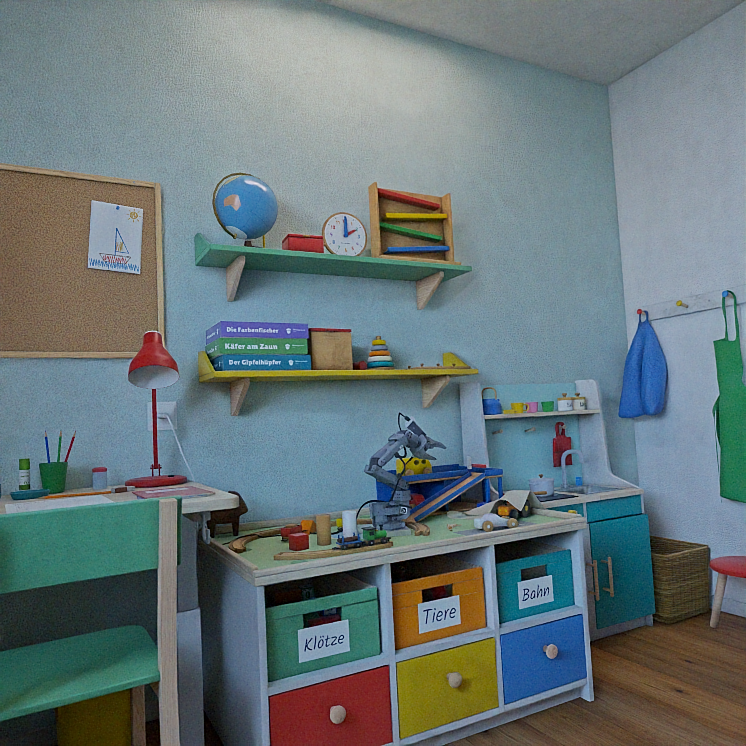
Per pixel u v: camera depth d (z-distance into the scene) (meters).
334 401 2.194
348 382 2.226
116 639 1.342
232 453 2.010
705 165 2.571
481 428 2.307
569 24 2.510
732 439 2.375
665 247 2.742
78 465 1.798
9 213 1.759
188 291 1.987
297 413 2.126
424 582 1.610
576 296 2.794
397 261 2.117
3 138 1.778
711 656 2.081
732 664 2.010
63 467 1.679
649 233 2.813
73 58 1.884
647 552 2.392
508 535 1.700
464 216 2.534
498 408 2.368
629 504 2.392
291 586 1.886
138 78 1.969
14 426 1.732
